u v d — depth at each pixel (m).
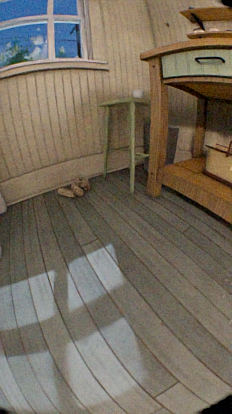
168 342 0.226
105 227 0.662
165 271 0.437
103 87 0.838
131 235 0.605
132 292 0.390
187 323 0.260
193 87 0.482
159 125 0.589
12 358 0.163
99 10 0.340
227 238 0.493
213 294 0.311
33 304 0.353
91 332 0.285
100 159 1.135
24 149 0.810
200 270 0.406
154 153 0.697
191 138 1.018
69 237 0.621
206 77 0.278
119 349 0.234
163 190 0.909
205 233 0.550
